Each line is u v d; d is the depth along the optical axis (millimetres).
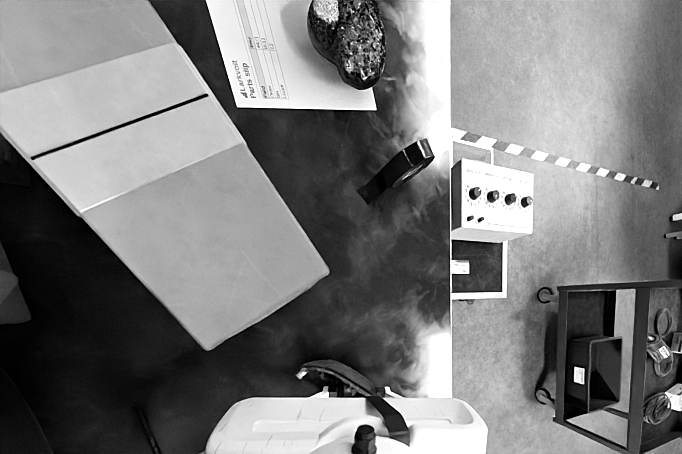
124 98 103
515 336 1478
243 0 236
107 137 102
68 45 96
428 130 317
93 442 219
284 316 270
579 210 1608
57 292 205
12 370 199
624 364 1921
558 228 1548
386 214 304
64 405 211
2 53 91
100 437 221
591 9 1519
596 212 1671
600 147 1640
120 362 222
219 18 231
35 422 199
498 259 1024
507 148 1357
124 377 224
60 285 205
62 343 208
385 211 303
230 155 118
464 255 960
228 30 234
